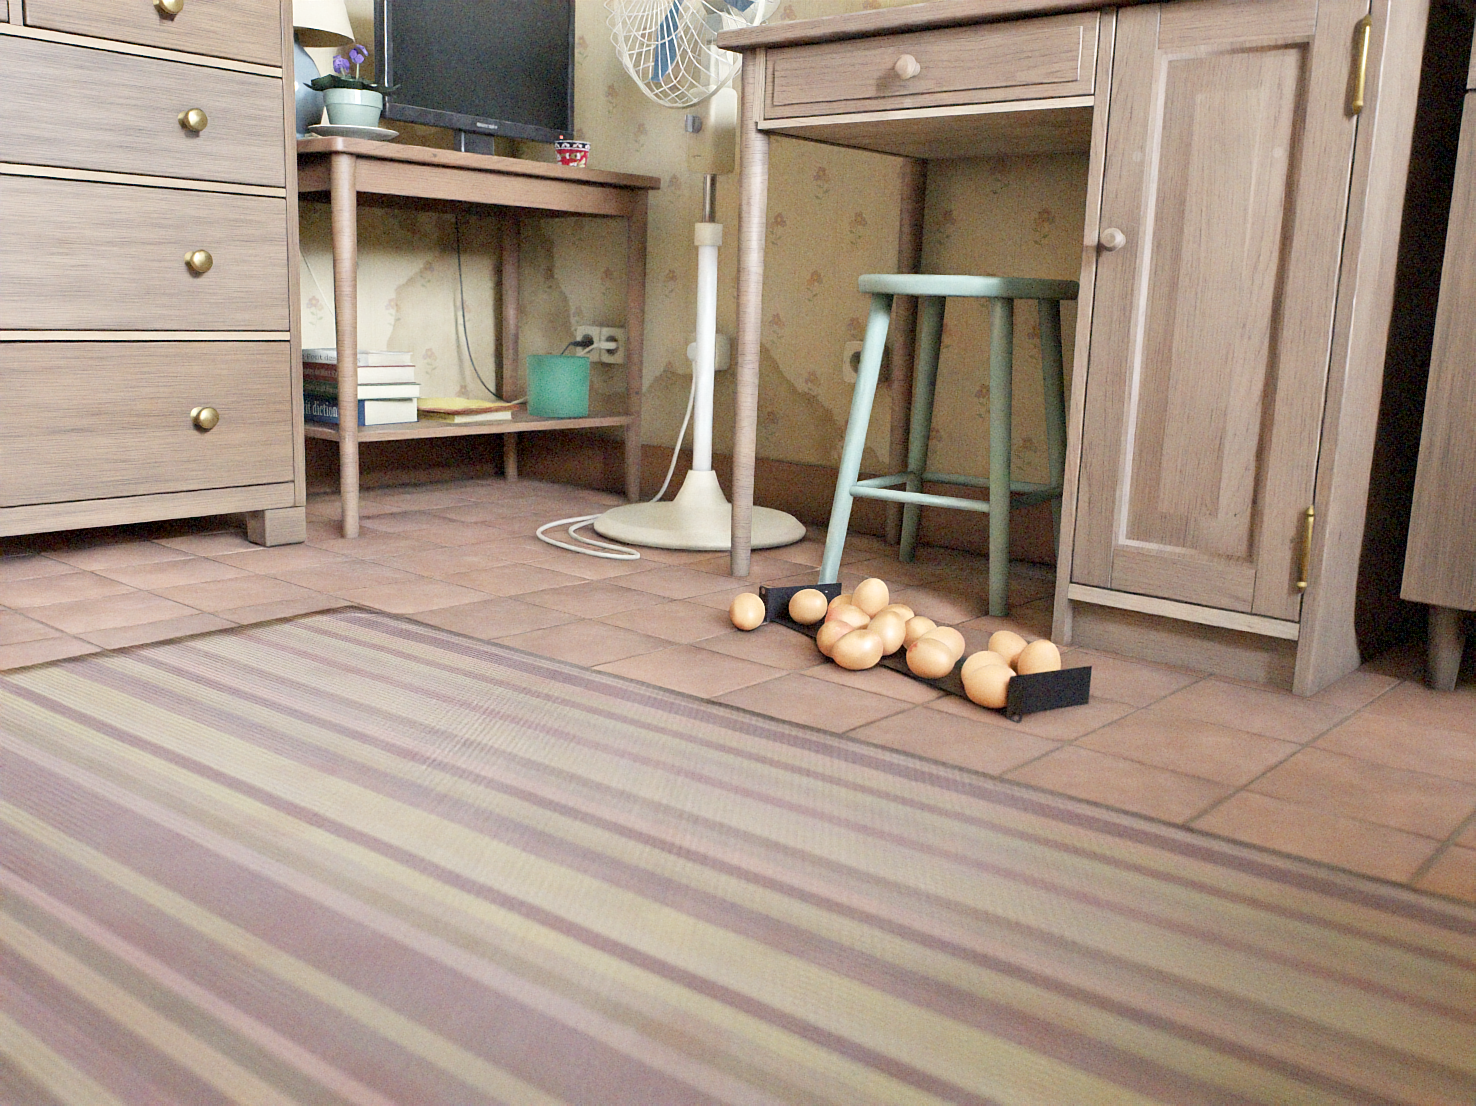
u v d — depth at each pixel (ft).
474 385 9.438
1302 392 4.642
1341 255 4.519
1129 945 2.809
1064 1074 2.328
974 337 7.169
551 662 4.793
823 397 7.873
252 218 6.444
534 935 2.762
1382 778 3.946
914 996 2.573
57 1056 2.277
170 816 3.304
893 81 5.548
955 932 2.838
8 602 5.483
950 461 7.359
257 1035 2.359
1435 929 2.929
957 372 7.263
